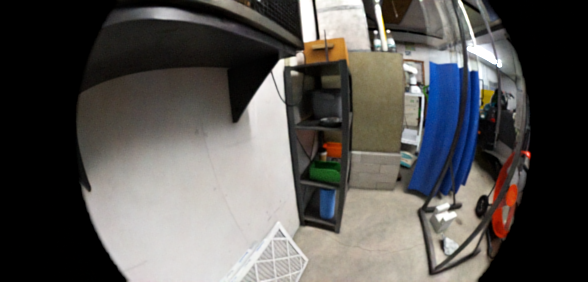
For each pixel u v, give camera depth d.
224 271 0.292
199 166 0.298
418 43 2.974
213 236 0.302
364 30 0.953
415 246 0.544
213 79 0.324
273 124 0.626
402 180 1.300
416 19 1.719
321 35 1.105
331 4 0.959
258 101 0.520
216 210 0.334
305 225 0.963
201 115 0.302
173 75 0.211
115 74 0.059
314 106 0.846
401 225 0.770
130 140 0.126
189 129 0.271
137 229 0.093
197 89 0.282
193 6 0.079
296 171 0.809
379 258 0.573
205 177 0.313
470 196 0.625
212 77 0.320
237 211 0.415
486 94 1.024
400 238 0.663
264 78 0.325
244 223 0.440
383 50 1.053
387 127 1.109
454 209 0.636
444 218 0.519
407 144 2.202
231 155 0.407
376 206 1.043
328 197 0.835
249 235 0.456
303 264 0.617
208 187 0.319
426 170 0.914
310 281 0.509
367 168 1.232
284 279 0.458
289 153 0.783
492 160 0.628
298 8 0.301
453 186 0.632
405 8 1.491
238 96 0.371
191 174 0.273
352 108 1.103
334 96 0.778
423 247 0.501
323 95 0.781
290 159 0.797
